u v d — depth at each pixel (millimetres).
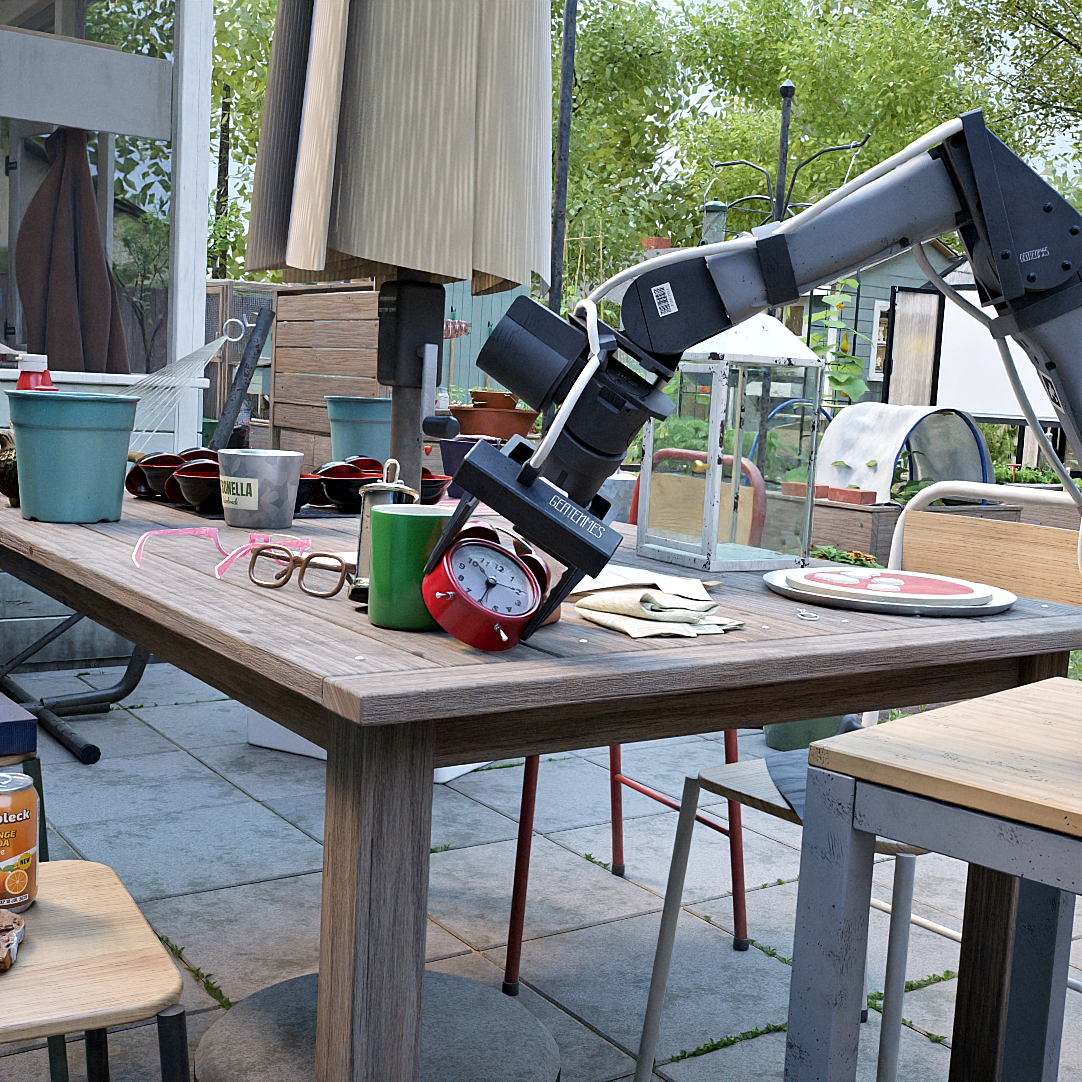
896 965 1544
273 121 1646
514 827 2974
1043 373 966
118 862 2638
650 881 2694
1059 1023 1255
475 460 971
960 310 9468
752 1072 1956
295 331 6701
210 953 2253
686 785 1813
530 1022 1905
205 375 17492
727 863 2820
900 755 941
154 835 2800
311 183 1570
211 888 2538
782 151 3947
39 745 3403
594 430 993
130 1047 1931
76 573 1403
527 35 1599
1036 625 1332
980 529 1937
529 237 1638
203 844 2762
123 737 3516
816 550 3743
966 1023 1490
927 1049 2055
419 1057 1039
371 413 2351
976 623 1324
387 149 1565
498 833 2929
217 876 2594
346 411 2359
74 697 3630
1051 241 918
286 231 1716
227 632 1083
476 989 1997
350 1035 1005
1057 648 1311
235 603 1211
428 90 1552
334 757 1017
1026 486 7662
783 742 3714
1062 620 1372
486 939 2371
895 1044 1546
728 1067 1967
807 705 1255
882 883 2753
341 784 1008
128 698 3924
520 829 2154
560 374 986
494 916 2475
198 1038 1967
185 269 4271
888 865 2862
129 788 3101
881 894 2692
